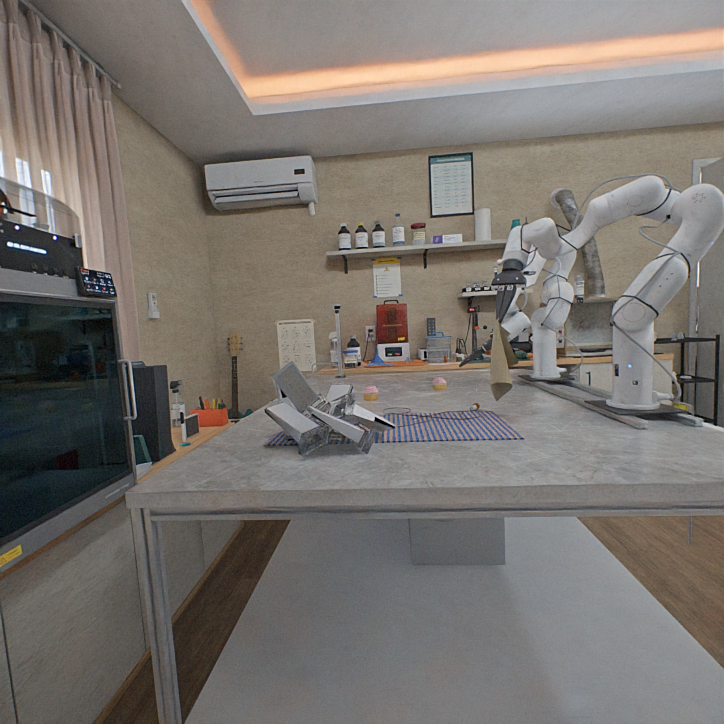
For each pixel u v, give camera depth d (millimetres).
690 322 2825
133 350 1953
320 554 1405
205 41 1716
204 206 3014
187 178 2769
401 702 835
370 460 828
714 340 2536
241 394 3135
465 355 2860
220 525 1822
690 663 890
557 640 974
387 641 999
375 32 1973
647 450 798
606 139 2763
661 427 952
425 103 2288
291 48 2053
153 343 2274
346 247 2820
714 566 1557
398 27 1949
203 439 1732
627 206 1021
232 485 731
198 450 970
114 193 1882
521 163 2819
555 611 1071
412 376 2172
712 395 2730
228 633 1344
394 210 2914
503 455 814
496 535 1280
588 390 1443
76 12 1530
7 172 1336
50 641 912
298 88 2393
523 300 2908
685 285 2817
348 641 1006
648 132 2739
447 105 2321
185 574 1503
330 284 3001
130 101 2116
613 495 649
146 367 1403
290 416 938
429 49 2116
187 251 2720
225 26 1883
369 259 2962
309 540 1503
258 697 864
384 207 2918
